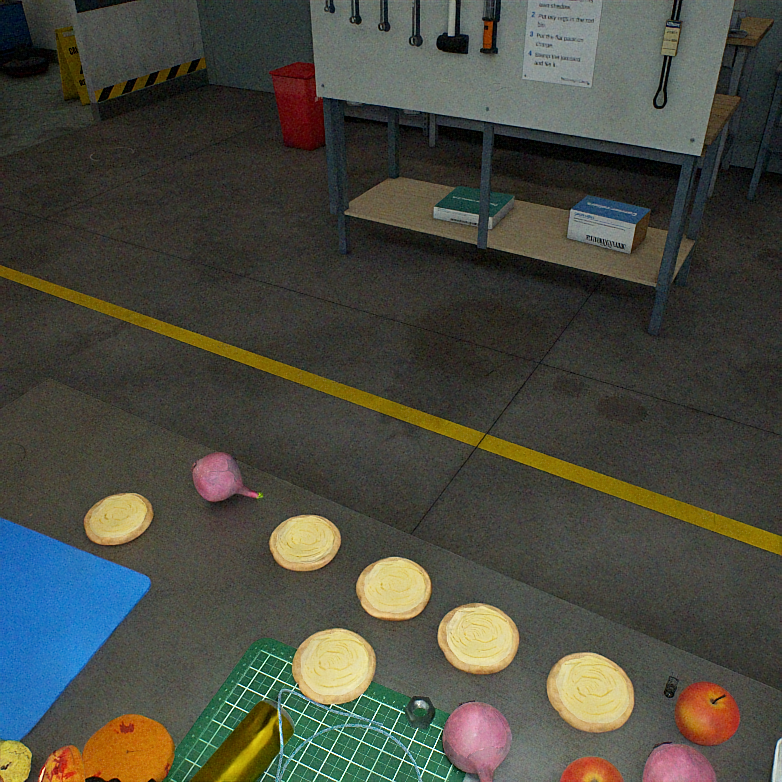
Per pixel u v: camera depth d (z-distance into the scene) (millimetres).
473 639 892
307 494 1122
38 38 7478
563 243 3276
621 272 3047
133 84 5934
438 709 833
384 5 2852
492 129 2918
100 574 996
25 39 7193
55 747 803
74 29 5389
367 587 961
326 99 3241
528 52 2664
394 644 907
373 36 2947
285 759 789
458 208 3458
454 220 3471
